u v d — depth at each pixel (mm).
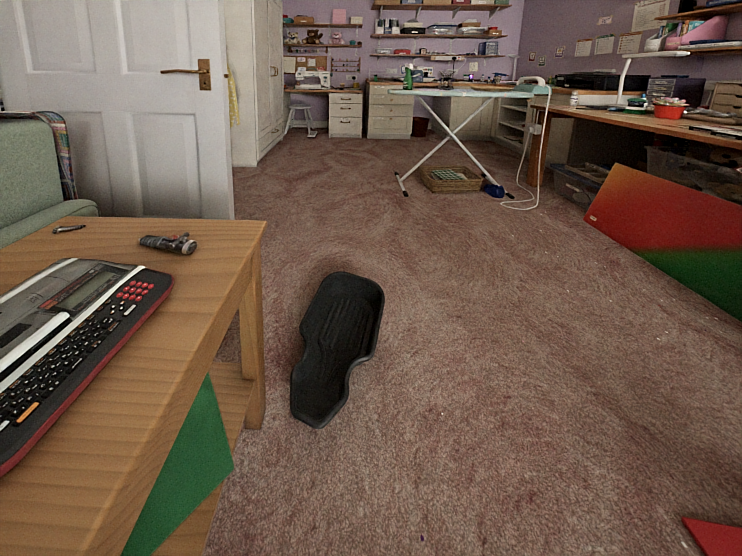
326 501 442
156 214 976
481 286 892
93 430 209
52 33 870
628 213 1132
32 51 888
